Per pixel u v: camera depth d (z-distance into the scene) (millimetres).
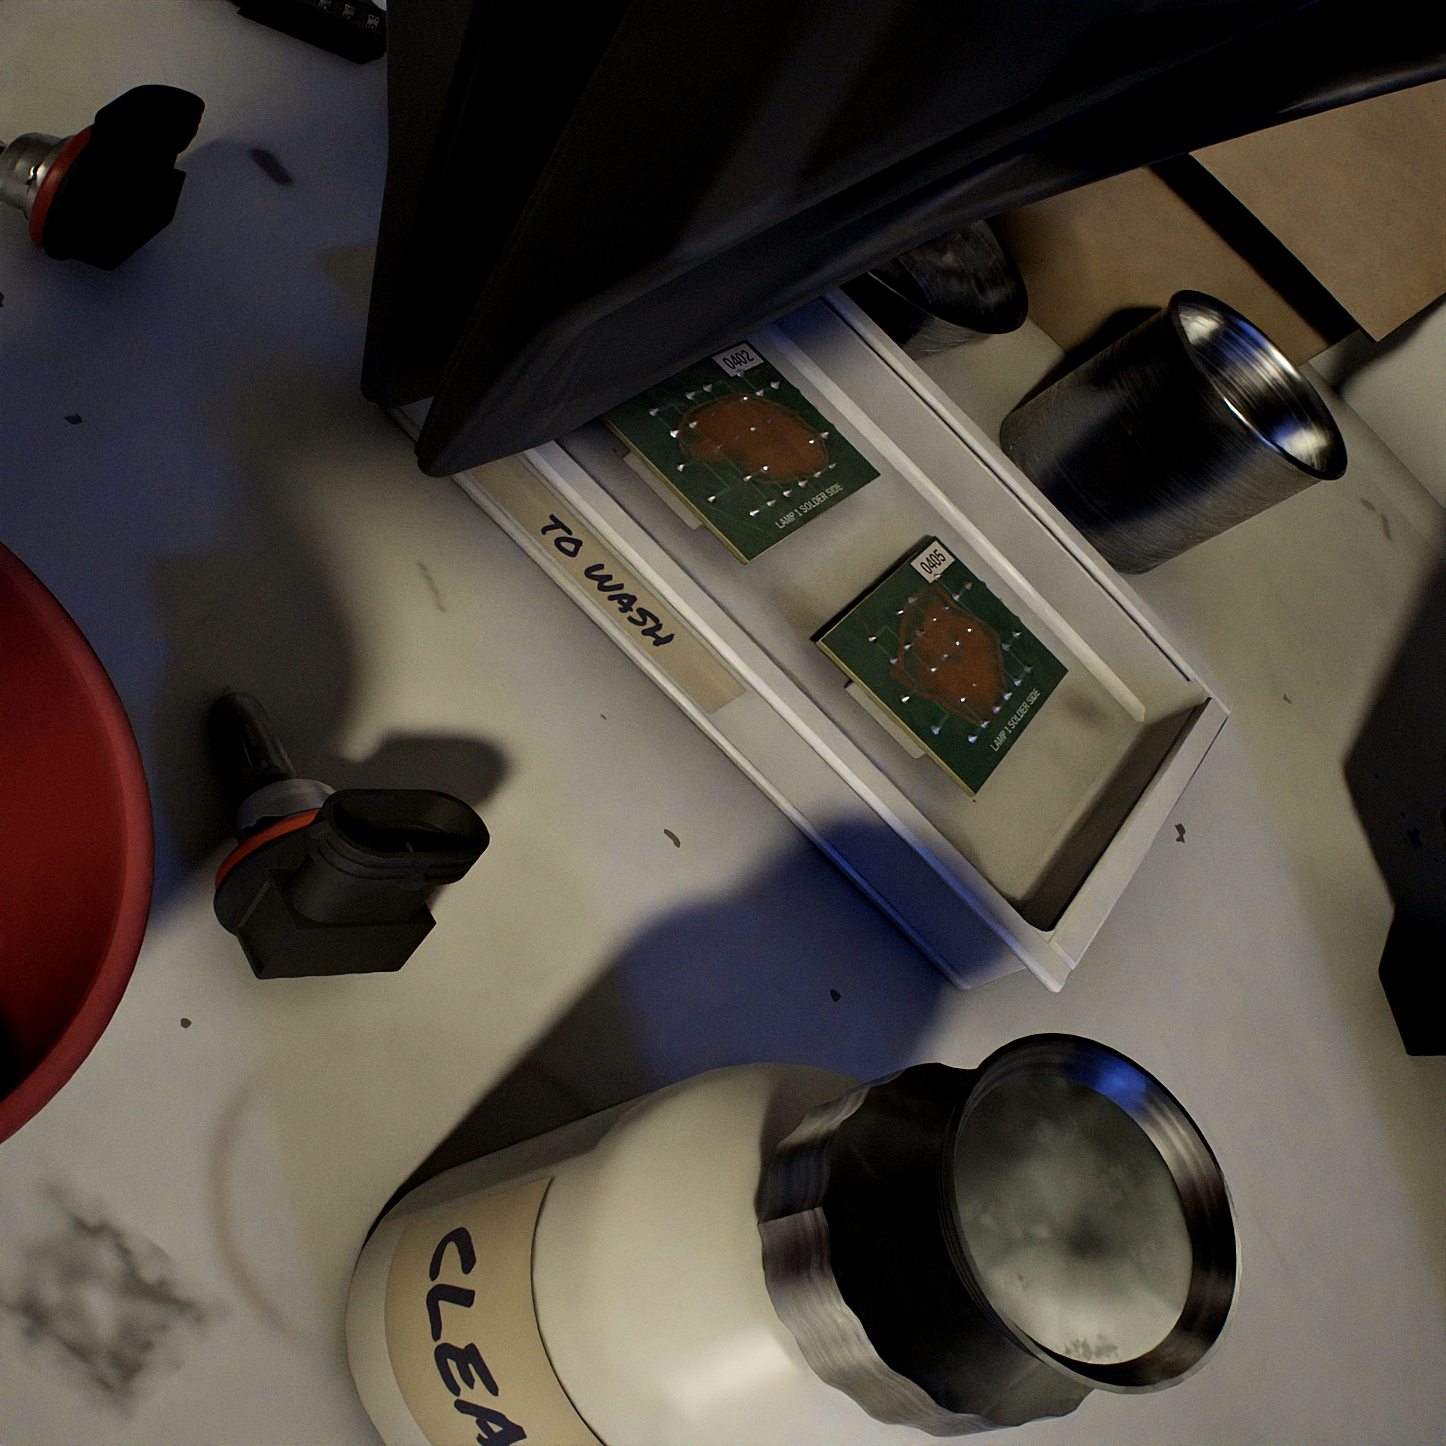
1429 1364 379
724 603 354
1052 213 524
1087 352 552
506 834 288
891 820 316
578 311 102
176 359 296
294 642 280
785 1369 173
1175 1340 171
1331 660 559
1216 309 474
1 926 152
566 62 101
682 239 90
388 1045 250
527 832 291
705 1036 291
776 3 74
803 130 78
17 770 147
